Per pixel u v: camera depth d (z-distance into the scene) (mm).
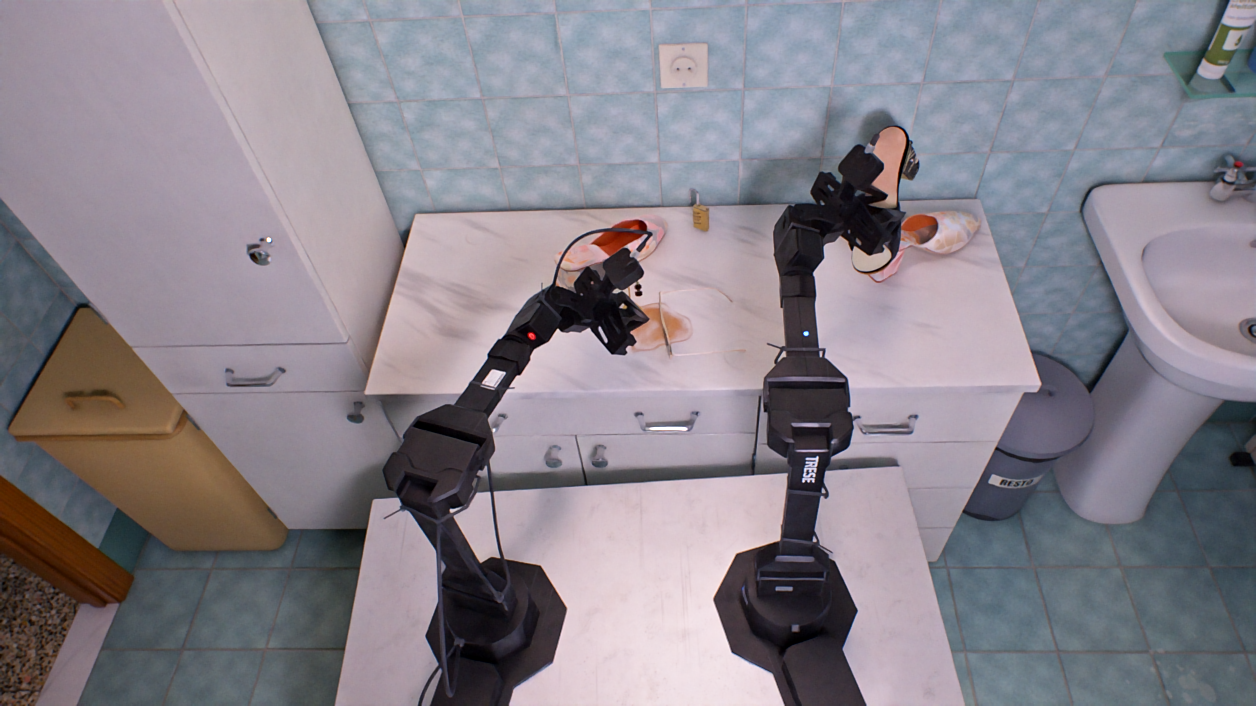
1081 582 1930
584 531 1379
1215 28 1311
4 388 1698
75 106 1059
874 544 1337
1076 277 1757
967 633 1872
